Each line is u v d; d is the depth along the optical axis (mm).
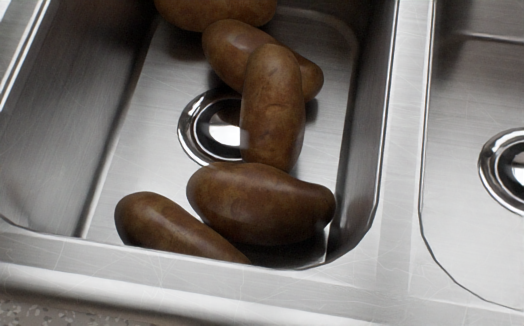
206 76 725
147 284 416
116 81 682
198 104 705
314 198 603
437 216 647
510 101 716
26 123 518
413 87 494
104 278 417
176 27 758
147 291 412
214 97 710
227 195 591
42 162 549
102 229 634
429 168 673
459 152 683
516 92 722
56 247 427
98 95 642
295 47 747
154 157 674
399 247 431
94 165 651
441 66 737
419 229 438
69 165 598
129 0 693
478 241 635
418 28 522
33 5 526
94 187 652
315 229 607
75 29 581
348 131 690
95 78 632
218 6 708
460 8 738
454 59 743
